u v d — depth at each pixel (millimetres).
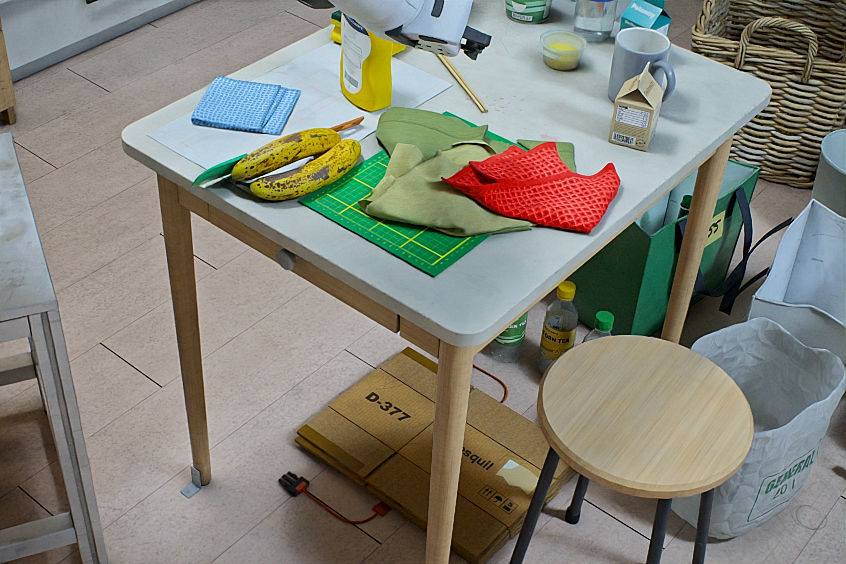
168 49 3242
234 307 2428
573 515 2020
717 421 1614
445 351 1409
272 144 1493
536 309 2469
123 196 2706
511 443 2133
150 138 1599
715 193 1892
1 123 2919
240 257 2555
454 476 1551
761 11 3142
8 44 2958
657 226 2615
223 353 2321
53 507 2006
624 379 1670
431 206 1458
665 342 1734
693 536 2025
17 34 2966
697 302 2512
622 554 1989
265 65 1766
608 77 1788
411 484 2048
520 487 2053
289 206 1494
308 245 1435
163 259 2537
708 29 2873
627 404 1632
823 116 2708
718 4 2989
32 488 2036
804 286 2427
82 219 2632
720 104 1743
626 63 1673
